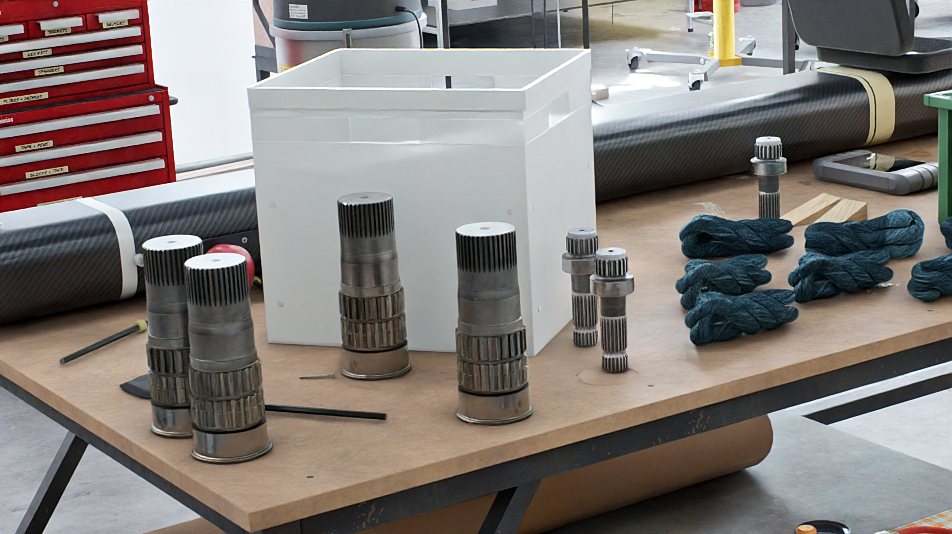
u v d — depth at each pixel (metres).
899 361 2.897
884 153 3.979
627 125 3.640
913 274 2.975
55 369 2.885
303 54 6.175
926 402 5.350
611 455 2.637
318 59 3.084
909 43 3.895
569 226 2.968
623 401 2.627
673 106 3.748
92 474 5.143
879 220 3.223
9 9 5.965
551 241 2.886
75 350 2.970
